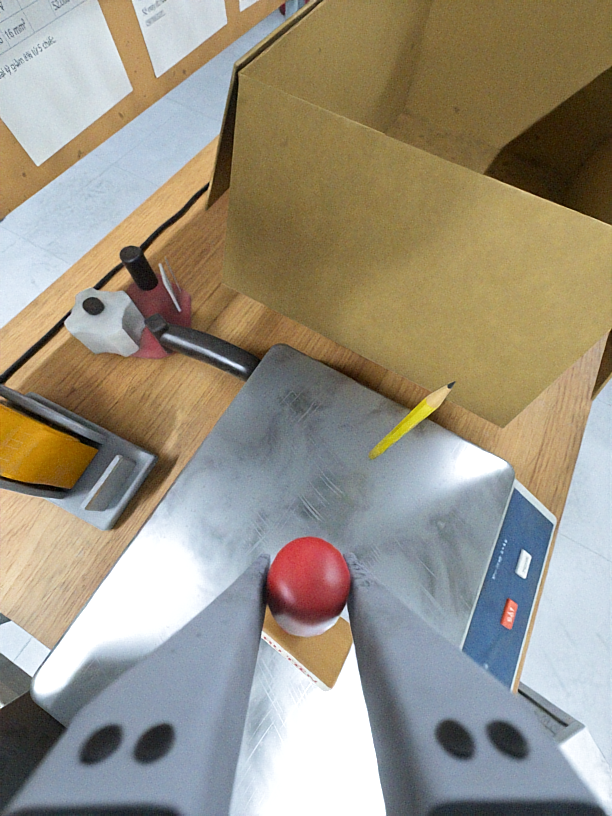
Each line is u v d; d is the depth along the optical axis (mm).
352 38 340
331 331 319
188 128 1784
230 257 321
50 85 308
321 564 84
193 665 54
